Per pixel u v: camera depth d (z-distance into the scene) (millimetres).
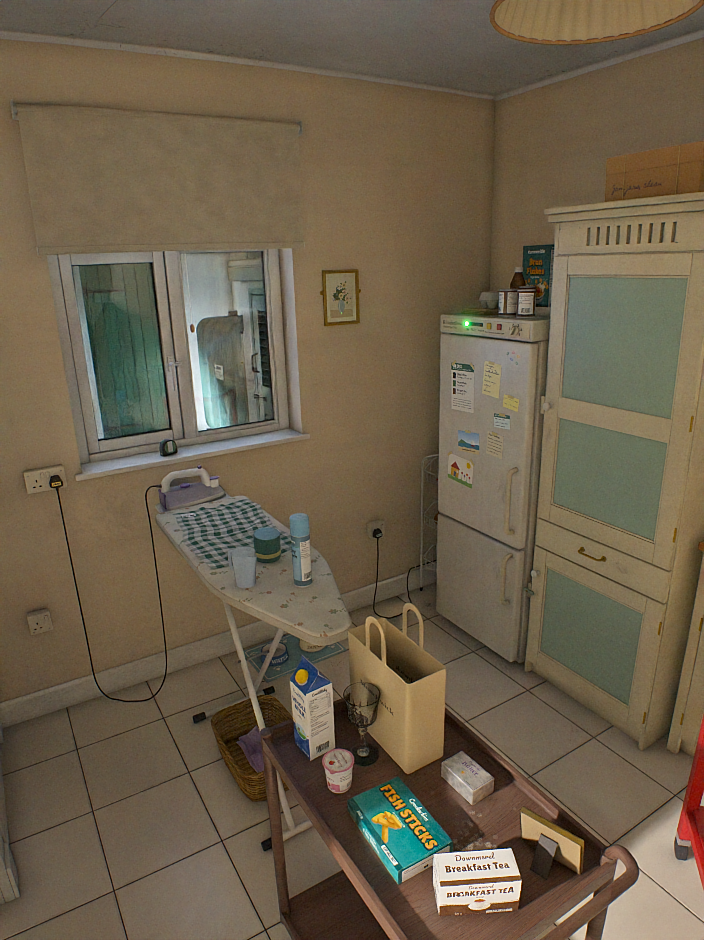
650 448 2026
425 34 2157
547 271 2708
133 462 2561
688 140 2244
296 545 1754
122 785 2223
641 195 2045
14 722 2542
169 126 2233
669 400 1934
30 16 1837
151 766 2312
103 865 1904
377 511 3288
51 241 2135
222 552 2034
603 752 2302
